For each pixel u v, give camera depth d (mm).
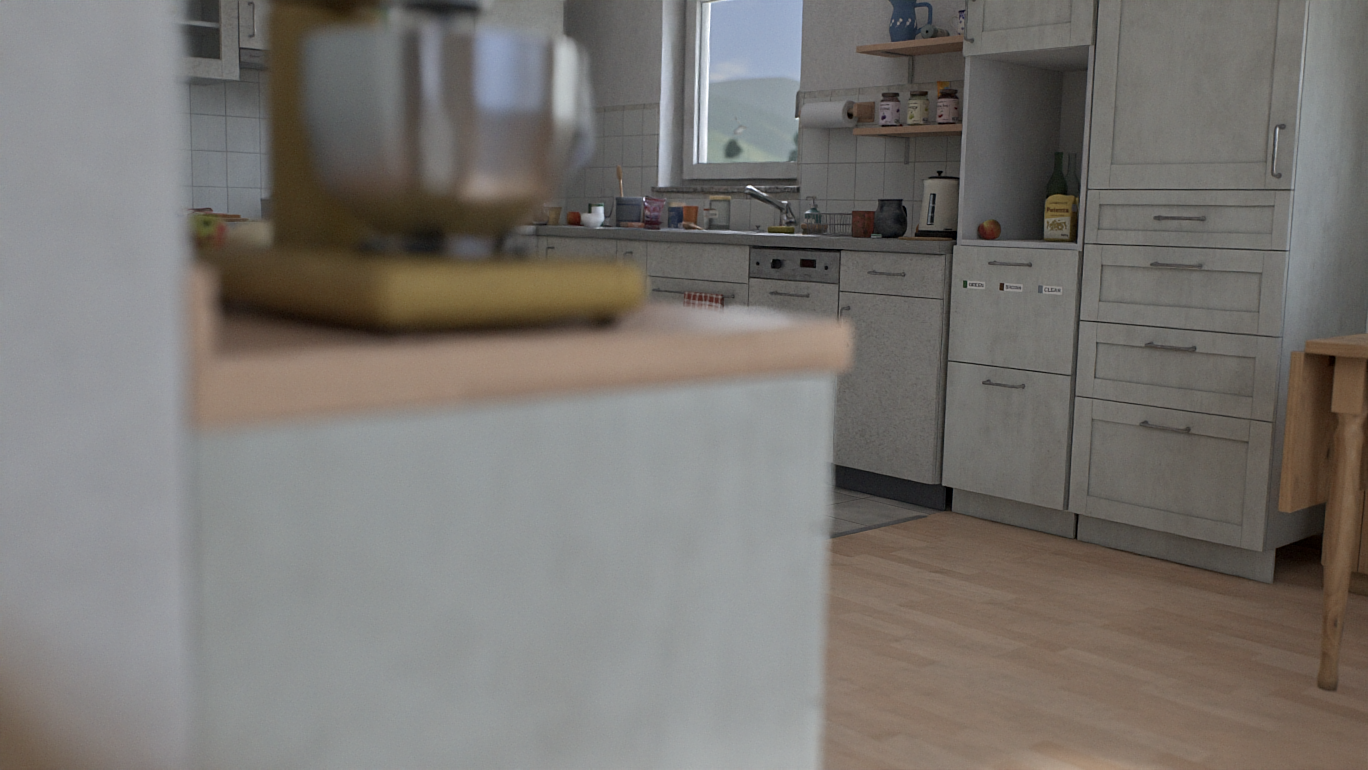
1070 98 4488
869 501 4510
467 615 843
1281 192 3420
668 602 962
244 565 737
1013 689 2736
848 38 5238
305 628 767
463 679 846
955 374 4244
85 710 146
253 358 730
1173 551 3785
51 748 136
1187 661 2935
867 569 3641
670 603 963
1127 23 3721
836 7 5274
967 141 4180
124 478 685
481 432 835
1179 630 3157
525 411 856
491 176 885
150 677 706
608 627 925
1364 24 3592
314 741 779
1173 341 3673
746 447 999
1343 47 3517
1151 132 3688
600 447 902
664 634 962
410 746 825
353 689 793
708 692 1000
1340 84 3530
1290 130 3392
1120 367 3810
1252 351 3506
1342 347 2644
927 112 4834
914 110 4824
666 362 935
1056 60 4183
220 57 5115
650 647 954
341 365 764
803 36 5418
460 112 861
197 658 725
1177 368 3678
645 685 955
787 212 5406
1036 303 3998
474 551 841
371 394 779
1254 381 3507
